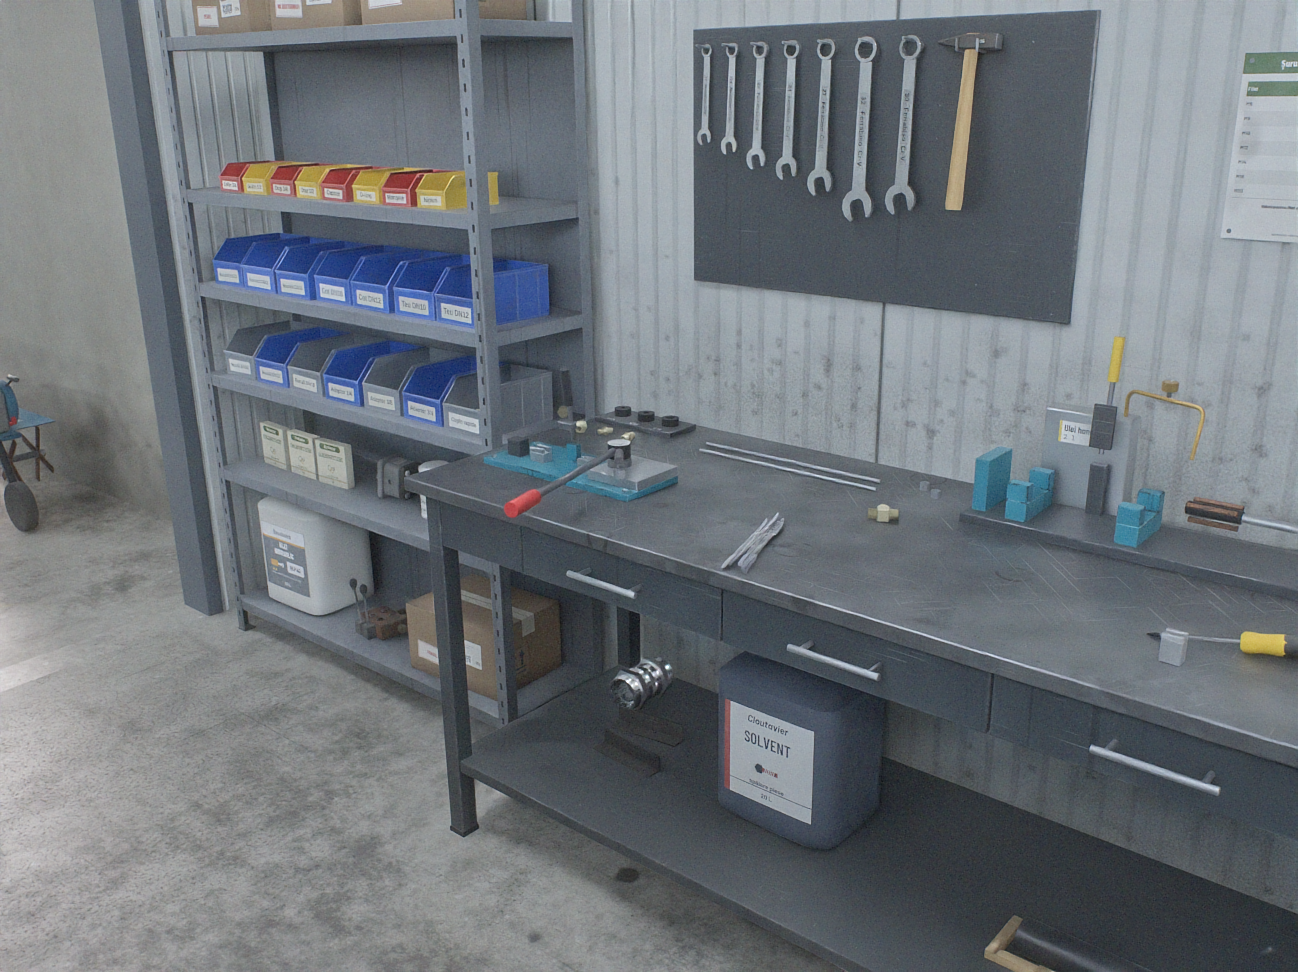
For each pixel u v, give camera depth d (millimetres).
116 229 4571
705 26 2627
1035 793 2578
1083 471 2236
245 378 3563
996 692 1776
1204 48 2002
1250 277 2045
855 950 2137
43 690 3527
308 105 3548
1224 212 2041
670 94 2734
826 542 2158
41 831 2857
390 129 3336
